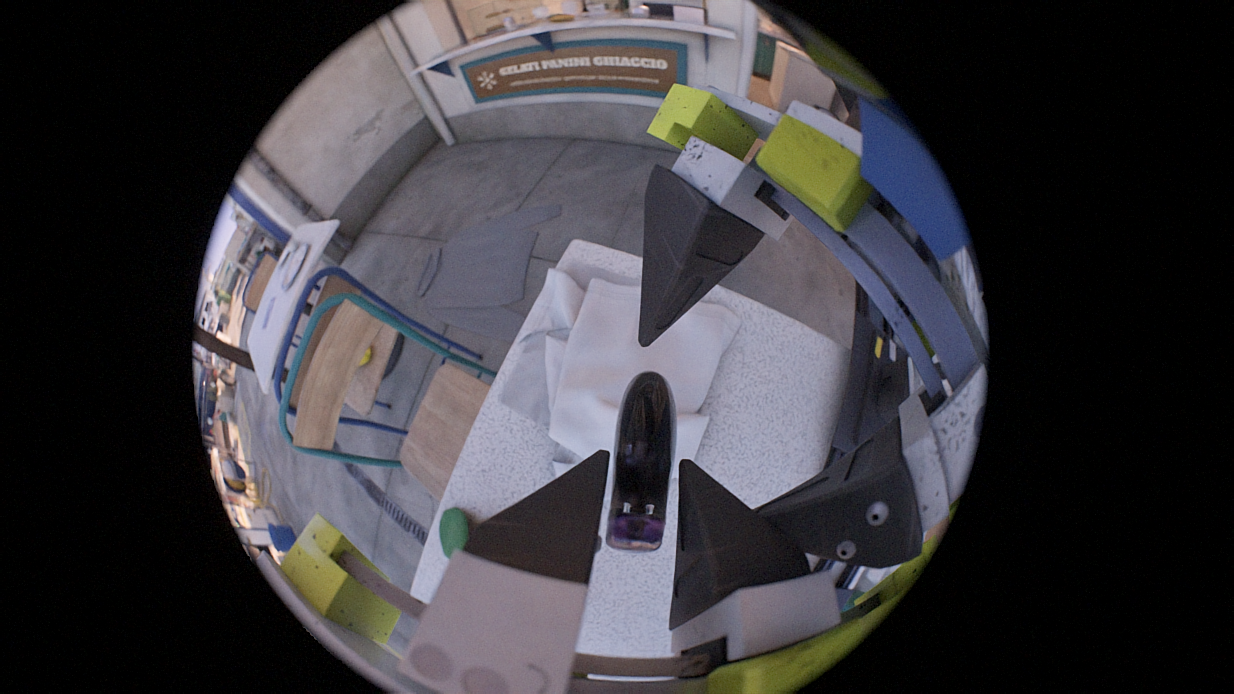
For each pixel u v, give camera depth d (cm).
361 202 160.5
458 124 165.5
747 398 30.6
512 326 120.5
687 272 8.0
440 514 30.8
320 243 59.5
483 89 126.6
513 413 33.9
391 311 70.1
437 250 142.4
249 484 116.6
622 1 143.9
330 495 107.5
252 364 81.9
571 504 6.5
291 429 127.0
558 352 33.6
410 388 119.9
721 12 41.9
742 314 33.8
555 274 36.6
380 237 163.0
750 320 33.4
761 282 112.5
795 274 111.4
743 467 28.3
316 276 39.7
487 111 149.6
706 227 6.6
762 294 110.8
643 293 9.8
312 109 62.4
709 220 6.5
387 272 147.9
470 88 125.7
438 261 140.3
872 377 24.8
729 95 5.4
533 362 35.5
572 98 129.3
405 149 173.2
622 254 38.7
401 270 145.5
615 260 38.5
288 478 115.0
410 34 64.3
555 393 32.7
